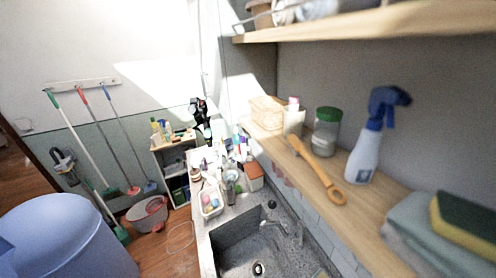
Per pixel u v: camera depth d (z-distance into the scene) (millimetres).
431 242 230
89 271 1077
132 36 1505
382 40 370
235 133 1406
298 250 813
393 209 287
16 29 1185
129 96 1664
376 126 330
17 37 1200
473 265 203
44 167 1542
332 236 673
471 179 294
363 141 354
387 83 380
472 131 280
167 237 1826
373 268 261
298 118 533
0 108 1285
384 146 418
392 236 274
